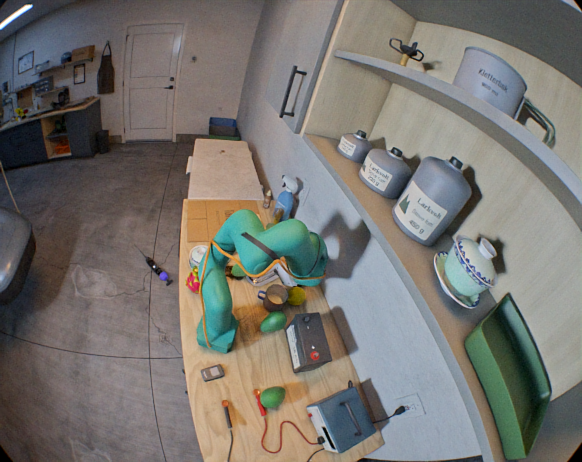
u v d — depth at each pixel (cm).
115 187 224.6
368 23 38.9
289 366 69.8
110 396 85.8
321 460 45.0
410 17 37.5
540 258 21.4
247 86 271.8
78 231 163.6
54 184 188.5
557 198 17.1
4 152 130.0
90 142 233.3
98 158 254.6
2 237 48.0
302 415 57.1
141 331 130.7
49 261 126.5
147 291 155.2
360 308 74.5
